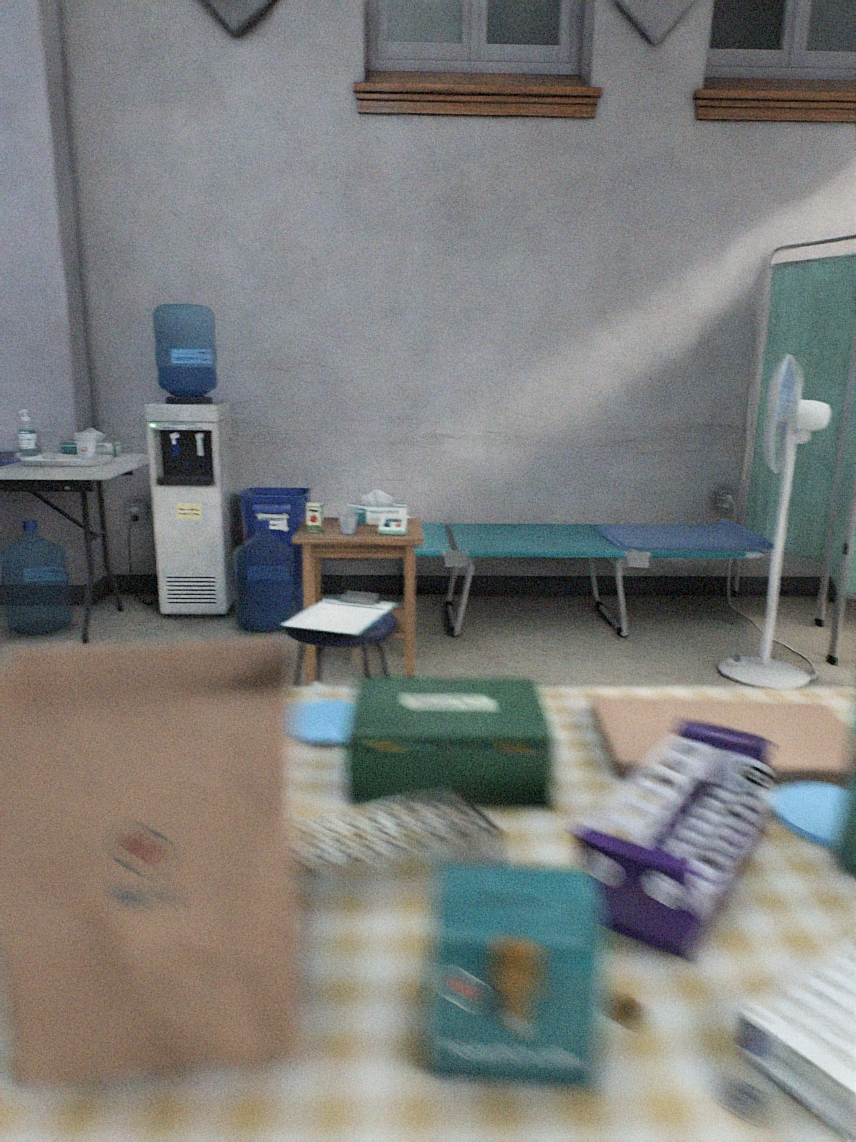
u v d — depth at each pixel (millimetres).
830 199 3935
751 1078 508
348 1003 564
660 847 732
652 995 574
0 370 3820
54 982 479
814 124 3853
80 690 537
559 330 4051
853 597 3284
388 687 904
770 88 3885
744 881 702
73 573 4065
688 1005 565
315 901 670
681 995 574
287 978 503
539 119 3818
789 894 686
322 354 4051
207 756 458
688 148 3864
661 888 609
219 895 481
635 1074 510
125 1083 500
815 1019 543
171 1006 495
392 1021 549
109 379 4055
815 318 3776
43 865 459
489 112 3789
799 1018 512
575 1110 485
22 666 527
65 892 465
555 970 479
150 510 4218
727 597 4360
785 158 3886
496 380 4103
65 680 534
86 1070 497
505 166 3864
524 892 520
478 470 4211
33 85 3536
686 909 595
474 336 4048
